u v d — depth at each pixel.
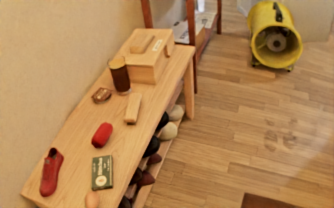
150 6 1.362
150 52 0.973
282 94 1.550
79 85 0.991
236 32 2.044
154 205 1.217
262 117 1.453
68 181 0.788
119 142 0.853
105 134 0.823
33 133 0.814
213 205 1.183
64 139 0.892
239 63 1.770
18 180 0.788
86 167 0.811
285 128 1.390
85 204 0.704
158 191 1.257
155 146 1.033
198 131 1.440
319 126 1.372
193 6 1.133
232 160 1.309
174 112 1.370
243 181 1.234
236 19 2.200
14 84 0.676
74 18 0.831
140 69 0.952
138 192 1.265
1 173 0.708
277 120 1.429
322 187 1.152
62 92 0.905
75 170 0.809
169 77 1.020
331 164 1.218
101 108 0.959
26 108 0.754
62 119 0.947
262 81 1.636
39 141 0.853
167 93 0.964
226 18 2.221
